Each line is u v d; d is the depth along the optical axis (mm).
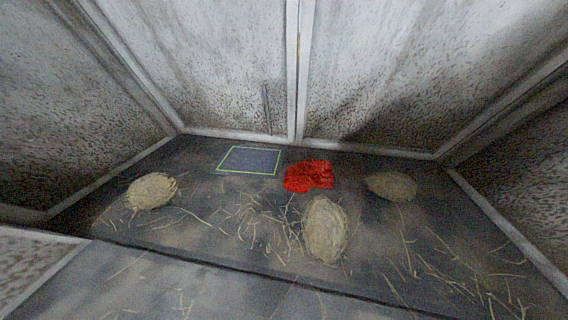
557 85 420
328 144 803
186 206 525
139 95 704
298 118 700
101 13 513
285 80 593
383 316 322
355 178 646
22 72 435
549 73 424
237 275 374
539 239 437
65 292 344
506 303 341
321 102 642
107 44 573
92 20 520
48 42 470
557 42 390
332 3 405
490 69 457
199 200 546
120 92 661
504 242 447
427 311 329
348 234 458
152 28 528
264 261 398
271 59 541
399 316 322
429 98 554
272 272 380
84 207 516
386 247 430
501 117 537
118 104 660
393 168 702
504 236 461
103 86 606
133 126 727
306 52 484
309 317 319
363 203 547
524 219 471
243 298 341
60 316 314
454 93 526
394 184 540
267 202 544
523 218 473
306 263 396
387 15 405
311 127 761
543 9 353
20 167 451
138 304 330
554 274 405
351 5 401
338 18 426
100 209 511
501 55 428
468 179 645
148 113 777
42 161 488
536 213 449
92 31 534
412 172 681
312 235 418
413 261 404
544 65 414
